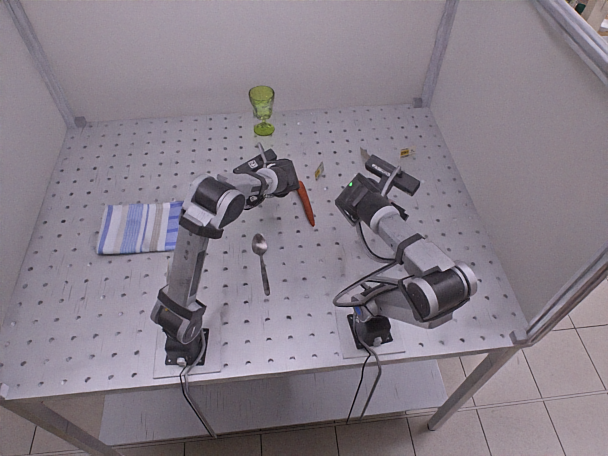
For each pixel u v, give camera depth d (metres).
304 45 1.388
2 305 1.053
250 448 1.711
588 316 2.098
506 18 1.064
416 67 1.499
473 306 1.109
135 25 1.273
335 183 1.360
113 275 1.139
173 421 1.549
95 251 1.184
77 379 0.972
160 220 1.235
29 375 0.974
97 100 1.452
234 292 1.117
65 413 1.771
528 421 1.795
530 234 1.041
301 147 1.457
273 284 1.135
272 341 1.039
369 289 0.960
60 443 1.702
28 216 1.202
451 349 1.037
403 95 1.586
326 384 1.644
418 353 1.029
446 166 1.419
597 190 0.814
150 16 1.258
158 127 1.504
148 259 1.182
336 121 1.545
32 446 1.691
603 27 1.962
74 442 1.298
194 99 1.495
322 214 1.282
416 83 1.551
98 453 1.431
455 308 0.704
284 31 1.343
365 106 1.602
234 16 1.288
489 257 1.203
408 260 0.702
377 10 1.325
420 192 1.346
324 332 1.056
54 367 0.987
